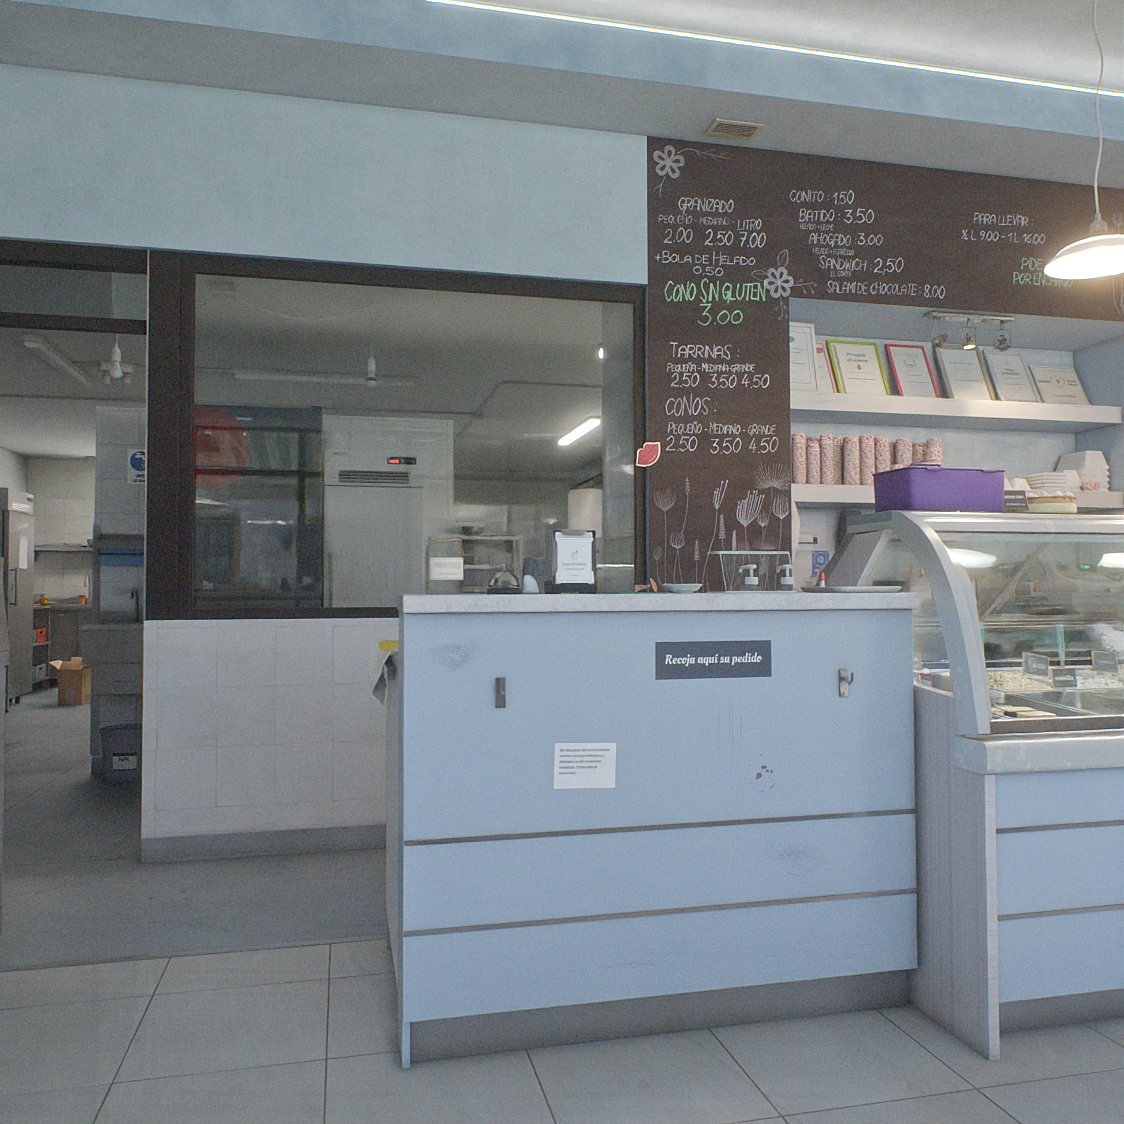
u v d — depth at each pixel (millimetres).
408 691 2100
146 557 3745
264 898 3248
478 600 2111
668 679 2238
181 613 3772
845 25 3957
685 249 4275
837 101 3978
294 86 3822
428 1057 2129
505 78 3766
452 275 4062
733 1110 1924
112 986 2533
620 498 4606
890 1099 1963
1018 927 2183
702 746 2253
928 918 2343
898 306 4529
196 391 7224
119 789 5023
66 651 10246
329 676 3858
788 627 2313
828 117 4086
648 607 2202
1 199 3638
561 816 2170
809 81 3951
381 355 6124
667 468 4223
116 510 5509
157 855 3688
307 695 3836
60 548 10626
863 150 4396
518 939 2138
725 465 4287
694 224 4288
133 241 3742
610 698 2205
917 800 2390
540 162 4132
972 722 2178
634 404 4239
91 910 3132
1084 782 2236
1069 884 2218
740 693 2279
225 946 2813
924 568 2360
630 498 4446
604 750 2197
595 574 2198
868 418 4896
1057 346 5292
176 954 2749
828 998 2356
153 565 3749
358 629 3889
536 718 2164
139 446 5549
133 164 3750
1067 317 4731
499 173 4089
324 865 3634
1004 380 5192
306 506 5016
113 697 5475
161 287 3787
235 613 3820
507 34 3660
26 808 4593
